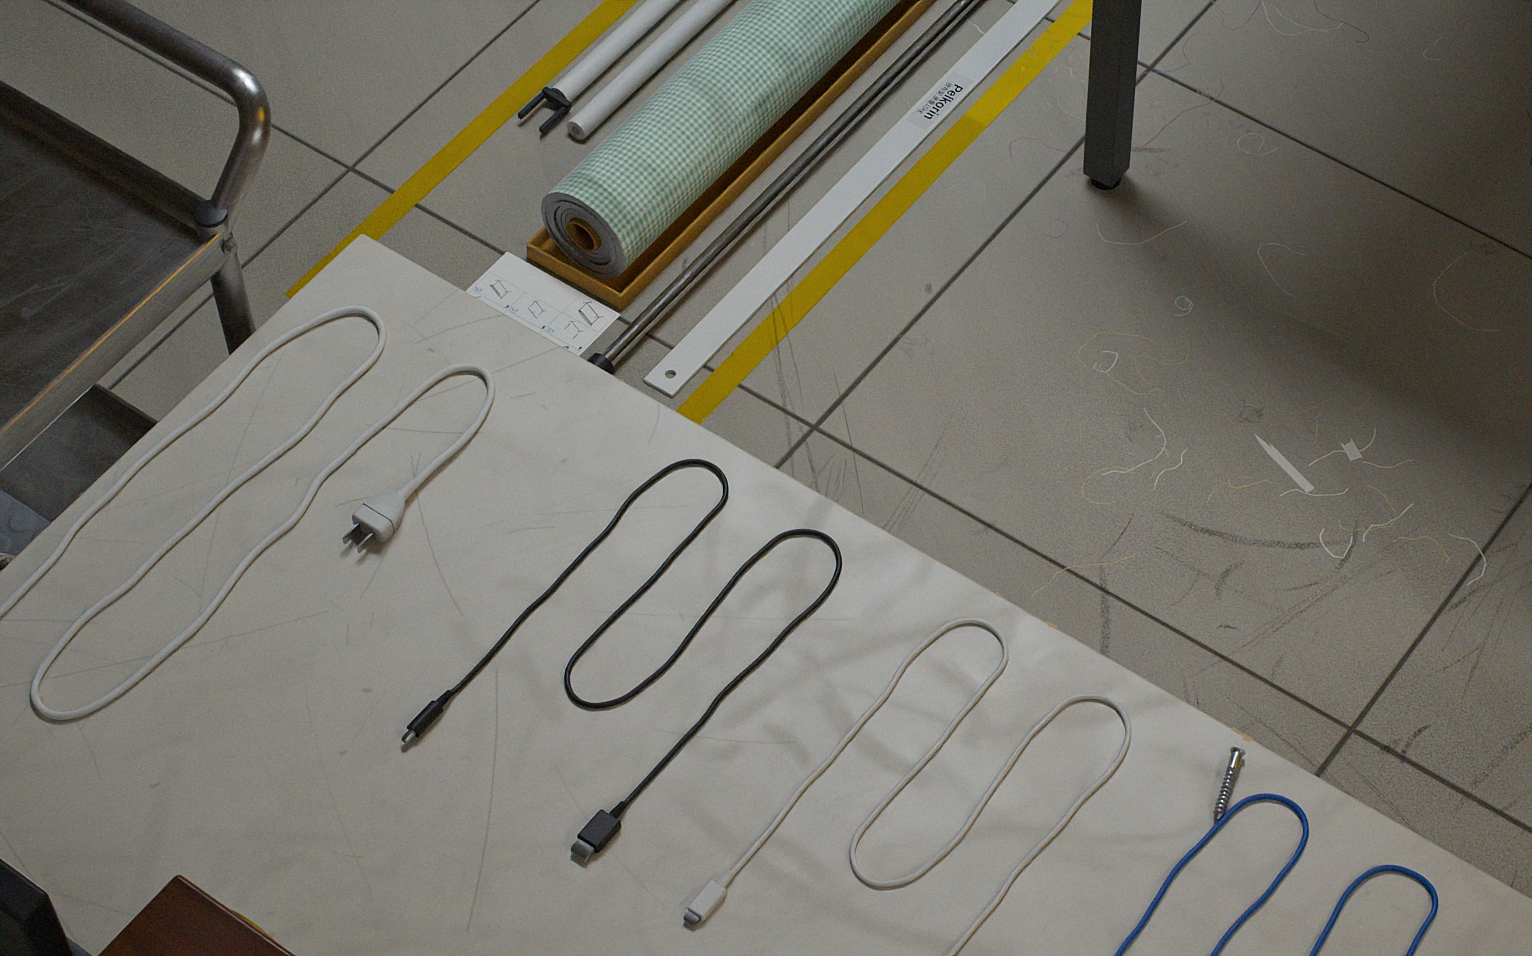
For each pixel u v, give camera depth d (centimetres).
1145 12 340.8
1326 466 302.5
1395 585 293.7
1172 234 321.1
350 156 331.3
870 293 317.4
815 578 202.3
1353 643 289.9
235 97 212.2
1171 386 309.0
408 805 192.8
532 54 339.6
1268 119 330.6
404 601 202.1
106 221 217.8
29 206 218.9
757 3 328.8
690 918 186.9
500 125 333.2
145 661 199.9
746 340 314.0
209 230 212.4
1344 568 295.1
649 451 208.9
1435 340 311.6
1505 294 315.0
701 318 316.1
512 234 323.8
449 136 332.6
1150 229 321.6
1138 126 330.5
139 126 335.2
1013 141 329.4
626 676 198.1
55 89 339.2
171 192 216.8
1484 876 187.3
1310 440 304.4
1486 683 286.6
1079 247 320.4
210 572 204.0
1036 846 189.3
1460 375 308.8
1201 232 321.1
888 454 305.0
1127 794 191.7
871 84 332.5
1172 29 339.1
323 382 213.4
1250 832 189.8
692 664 198.5
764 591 201.8
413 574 203.4
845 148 329.6
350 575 203.5
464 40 341.3
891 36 337.6
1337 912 185.8
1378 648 289.5
